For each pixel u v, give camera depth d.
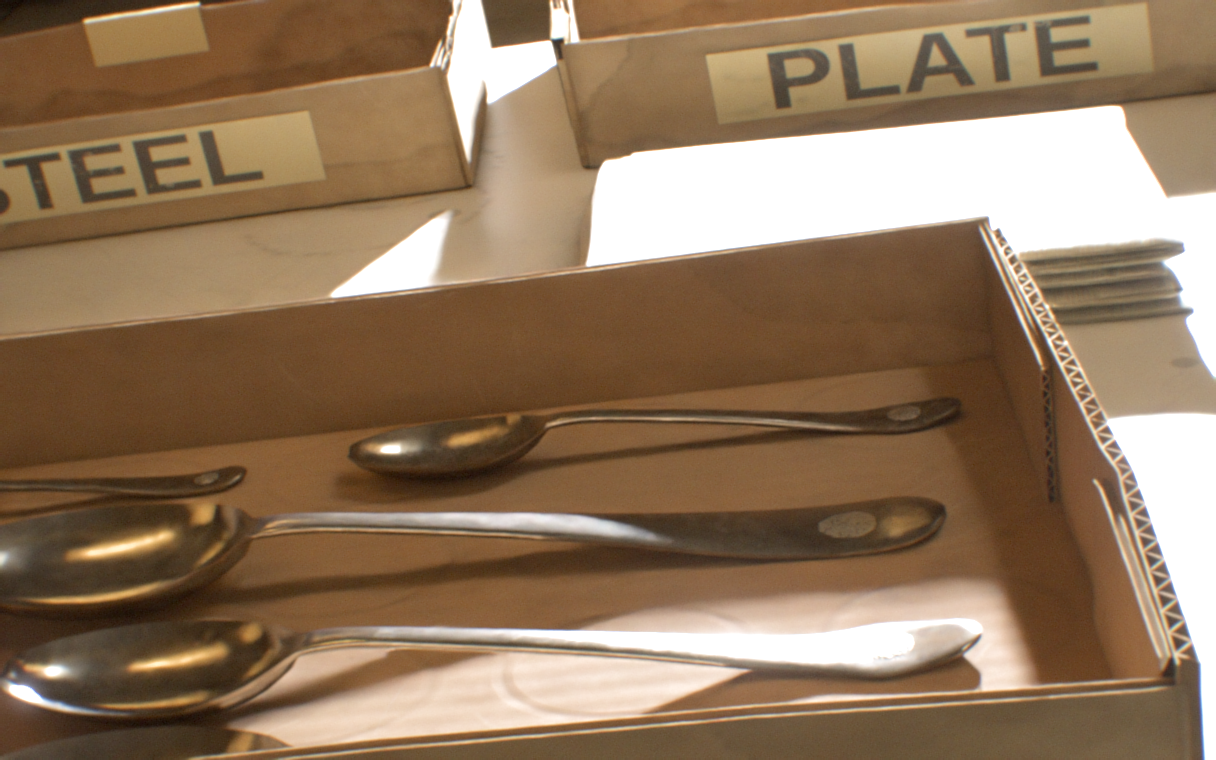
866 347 0.600
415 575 0.527
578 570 0.518
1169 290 0.619
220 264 0.776
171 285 0.762
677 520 0.521
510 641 0.465
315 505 0.571
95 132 0.803
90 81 0.977
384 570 0.531
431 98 0.799
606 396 0.608
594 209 0.702
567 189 0.802
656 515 0.523
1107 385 0.583
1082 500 0.478
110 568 0.541
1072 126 0.716
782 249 0.586
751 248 0.589
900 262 0.587
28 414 0.613
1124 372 0.589
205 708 0.460
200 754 0.447
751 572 0.506
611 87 0.804
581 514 0.522
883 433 0.565
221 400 0.610
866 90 0.805
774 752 0.376
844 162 0.713
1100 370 0.593
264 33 0.967
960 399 0.578
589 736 0.375
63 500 0.595
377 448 0.581
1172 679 0.373
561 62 0.800
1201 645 0.456
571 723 0.379
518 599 0.509
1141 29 0.797
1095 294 0.623
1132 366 0.592
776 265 0.588
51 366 0.606
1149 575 0.397
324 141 0.807
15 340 0.603
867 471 0.546
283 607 0.521
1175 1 0.794
